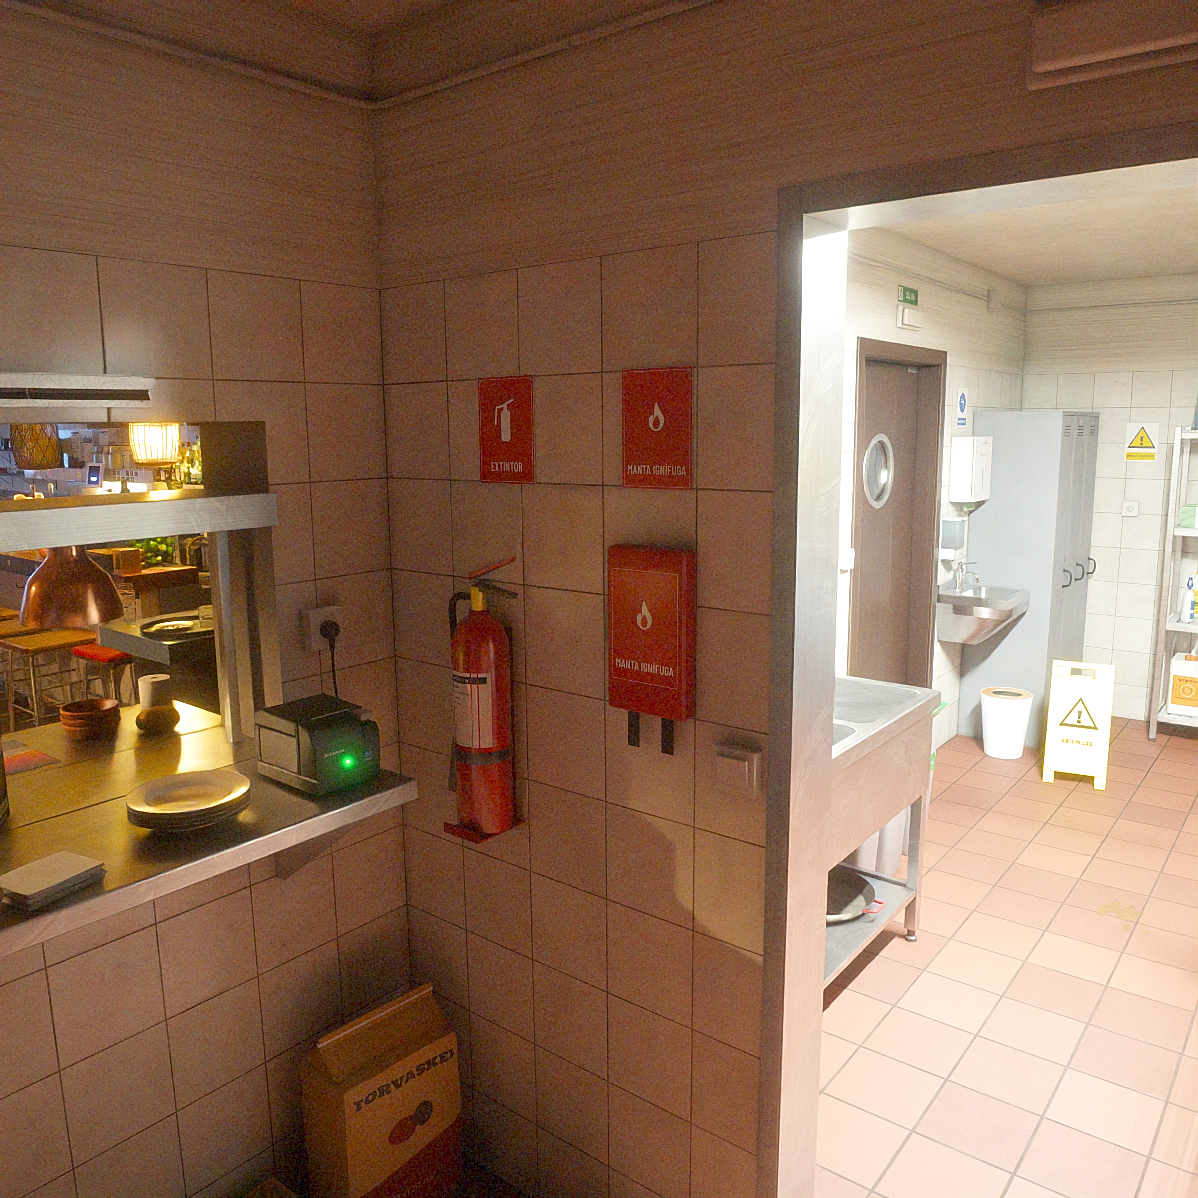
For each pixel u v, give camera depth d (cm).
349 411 206.5
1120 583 567.7
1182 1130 235.5
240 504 185.2
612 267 170.7
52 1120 170.0
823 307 154.8
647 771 181.0
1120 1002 290.3
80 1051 173.1
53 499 180.3
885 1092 253.1
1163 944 322.5
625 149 165.7
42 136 154.1
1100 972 306.9
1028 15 122.2
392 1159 202.7
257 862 199.1
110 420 167.4
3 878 137.1
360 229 204.1
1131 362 548.4
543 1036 208.8
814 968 176.9
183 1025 189.0
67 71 155.9
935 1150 231.7
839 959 282.3
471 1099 227.7
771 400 154.9
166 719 212.4
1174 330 532.7
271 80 182.7
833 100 141.9
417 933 231.8
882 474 467.7
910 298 437.6
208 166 176.6
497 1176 225.6
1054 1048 269.4
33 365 156.7
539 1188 216.7
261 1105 205.0
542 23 173.0
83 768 189.8
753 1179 178.1
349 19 193.0
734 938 173.6
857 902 315.9
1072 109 122.5
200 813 156.3
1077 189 130.7
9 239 151.9
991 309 523.6
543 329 182.4
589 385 177.4
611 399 174.7
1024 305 576.6
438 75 190.5
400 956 232.7
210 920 191.7
